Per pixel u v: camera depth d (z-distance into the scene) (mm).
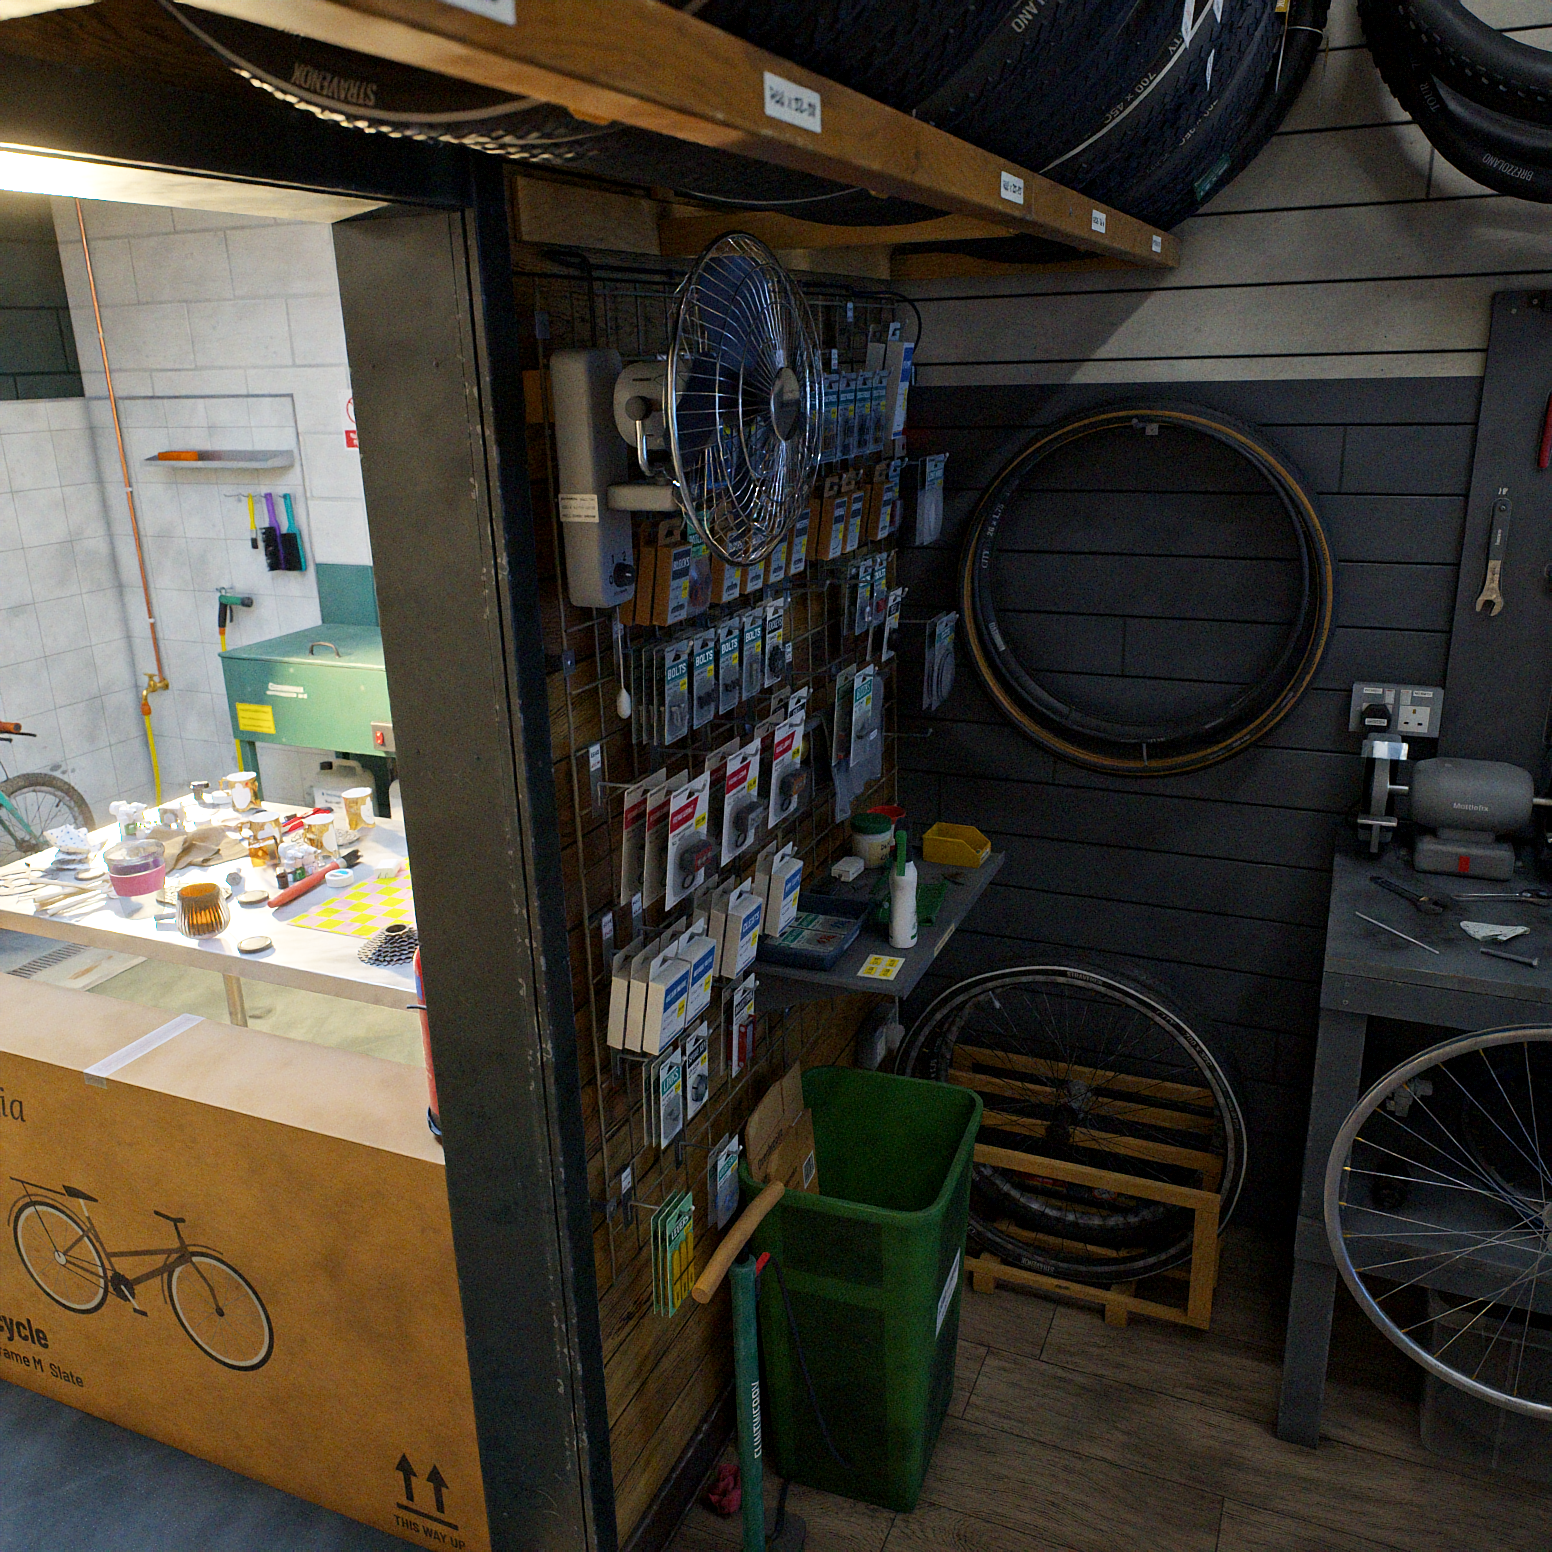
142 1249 2185
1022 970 2460
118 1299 2256
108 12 965
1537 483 2187
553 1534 1895
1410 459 2268
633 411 1383
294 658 4199
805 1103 2310
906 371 2232
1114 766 2495
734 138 771
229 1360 2176
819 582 2076
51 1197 2248
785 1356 2113
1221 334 2330
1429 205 2152
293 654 4258
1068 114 1328
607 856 1669
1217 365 2347
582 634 1638
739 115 740
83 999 2350
